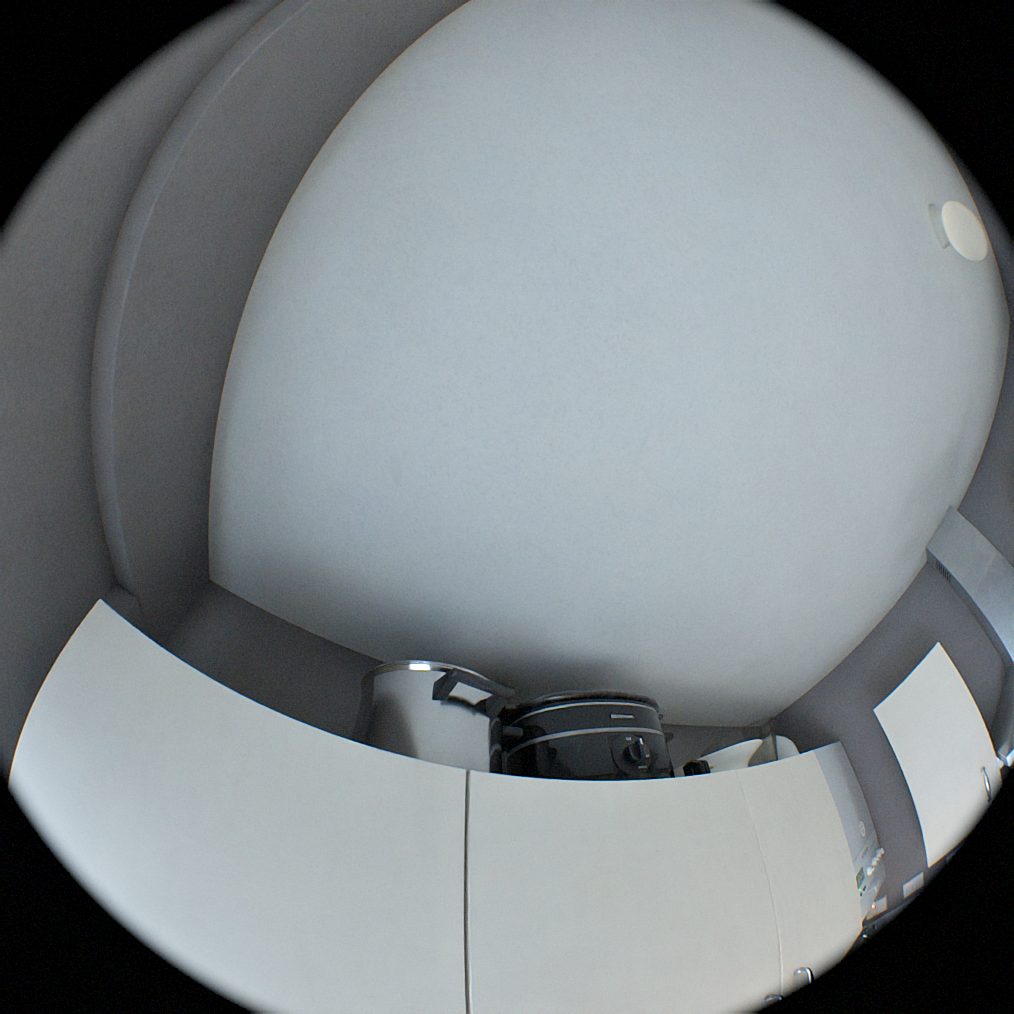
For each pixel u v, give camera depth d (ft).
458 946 0.366
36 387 0.290
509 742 1.593
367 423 1.384
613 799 0.997
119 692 0.448
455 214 0.992
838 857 0.684
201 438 1.233
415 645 2.078
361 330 1.195
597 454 1.481
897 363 1.156
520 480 1.534
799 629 2.310
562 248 1.068
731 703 2.880
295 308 1.121
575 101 0.717
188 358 0.897
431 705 1.236
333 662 1.958
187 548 1.413
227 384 1.242
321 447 1.425
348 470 1.484
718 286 1.108
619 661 2.237
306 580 1.804
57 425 0.434
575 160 0.875
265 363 1.219
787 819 1.051
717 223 0.965
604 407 1.379
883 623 2.543
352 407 1.346
